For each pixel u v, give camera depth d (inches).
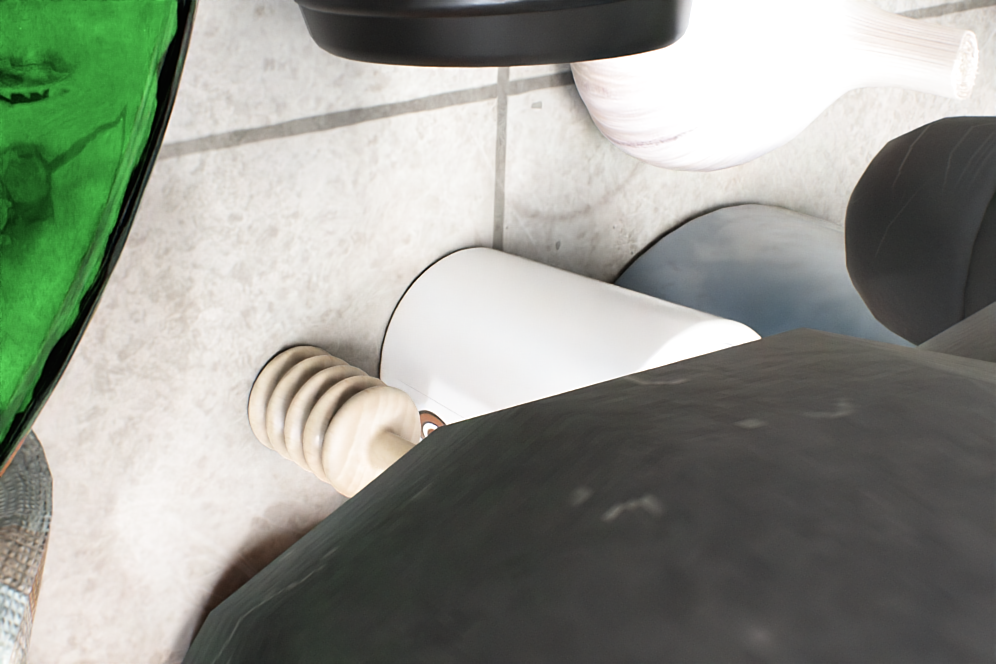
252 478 11.11
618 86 10.99
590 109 11.44
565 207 12.46
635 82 10.90
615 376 9.90
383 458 10.20
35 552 7.70
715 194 13.72
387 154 11.04
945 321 3.27
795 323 11.90
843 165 14.92
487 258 11.53
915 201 3.25
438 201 11.51
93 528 10.32
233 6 9.82
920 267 3.25
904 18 10.58
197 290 10.29
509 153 11.85
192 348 10.41
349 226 11.01
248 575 11.37
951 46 10.20
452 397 10.89
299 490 11.46
